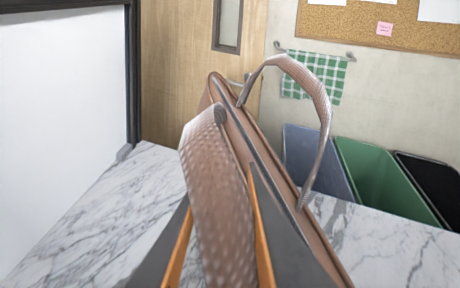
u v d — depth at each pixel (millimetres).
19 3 214
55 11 263
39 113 255
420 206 517
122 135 414
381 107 699
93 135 341
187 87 721
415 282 259
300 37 734
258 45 610
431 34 624
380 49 677
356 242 296
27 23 234
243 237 50
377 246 293
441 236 313
